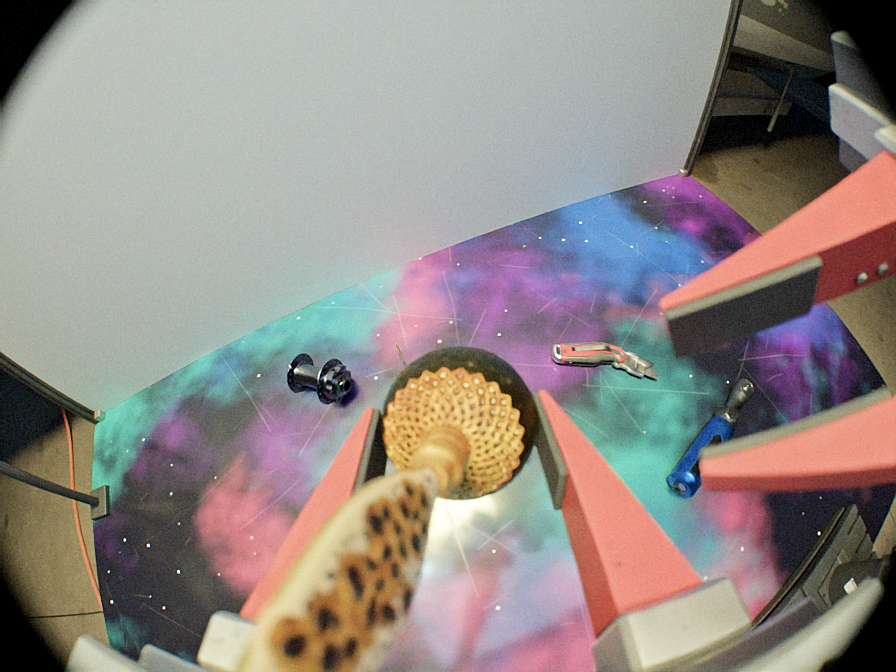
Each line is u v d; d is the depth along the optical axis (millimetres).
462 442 75
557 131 508
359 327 548
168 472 432
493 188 560
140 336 445
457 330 526
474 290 565
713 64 462
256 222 421
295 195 420
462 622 312
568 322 514
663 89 493
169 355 507
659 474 376
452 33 324
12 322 267
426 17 297
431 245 607
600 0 322
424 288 578
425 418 80
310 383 456
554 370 474
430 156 464
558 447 79
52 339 337
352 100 352
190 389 516
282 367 521
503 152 506
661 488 365
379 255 573
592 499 63
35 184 195
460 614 318
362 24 280
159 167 292
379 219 516
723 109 1608
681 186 698
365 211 493
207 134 298
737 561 290
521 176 561
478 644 295
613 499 62
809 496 303
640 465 386
